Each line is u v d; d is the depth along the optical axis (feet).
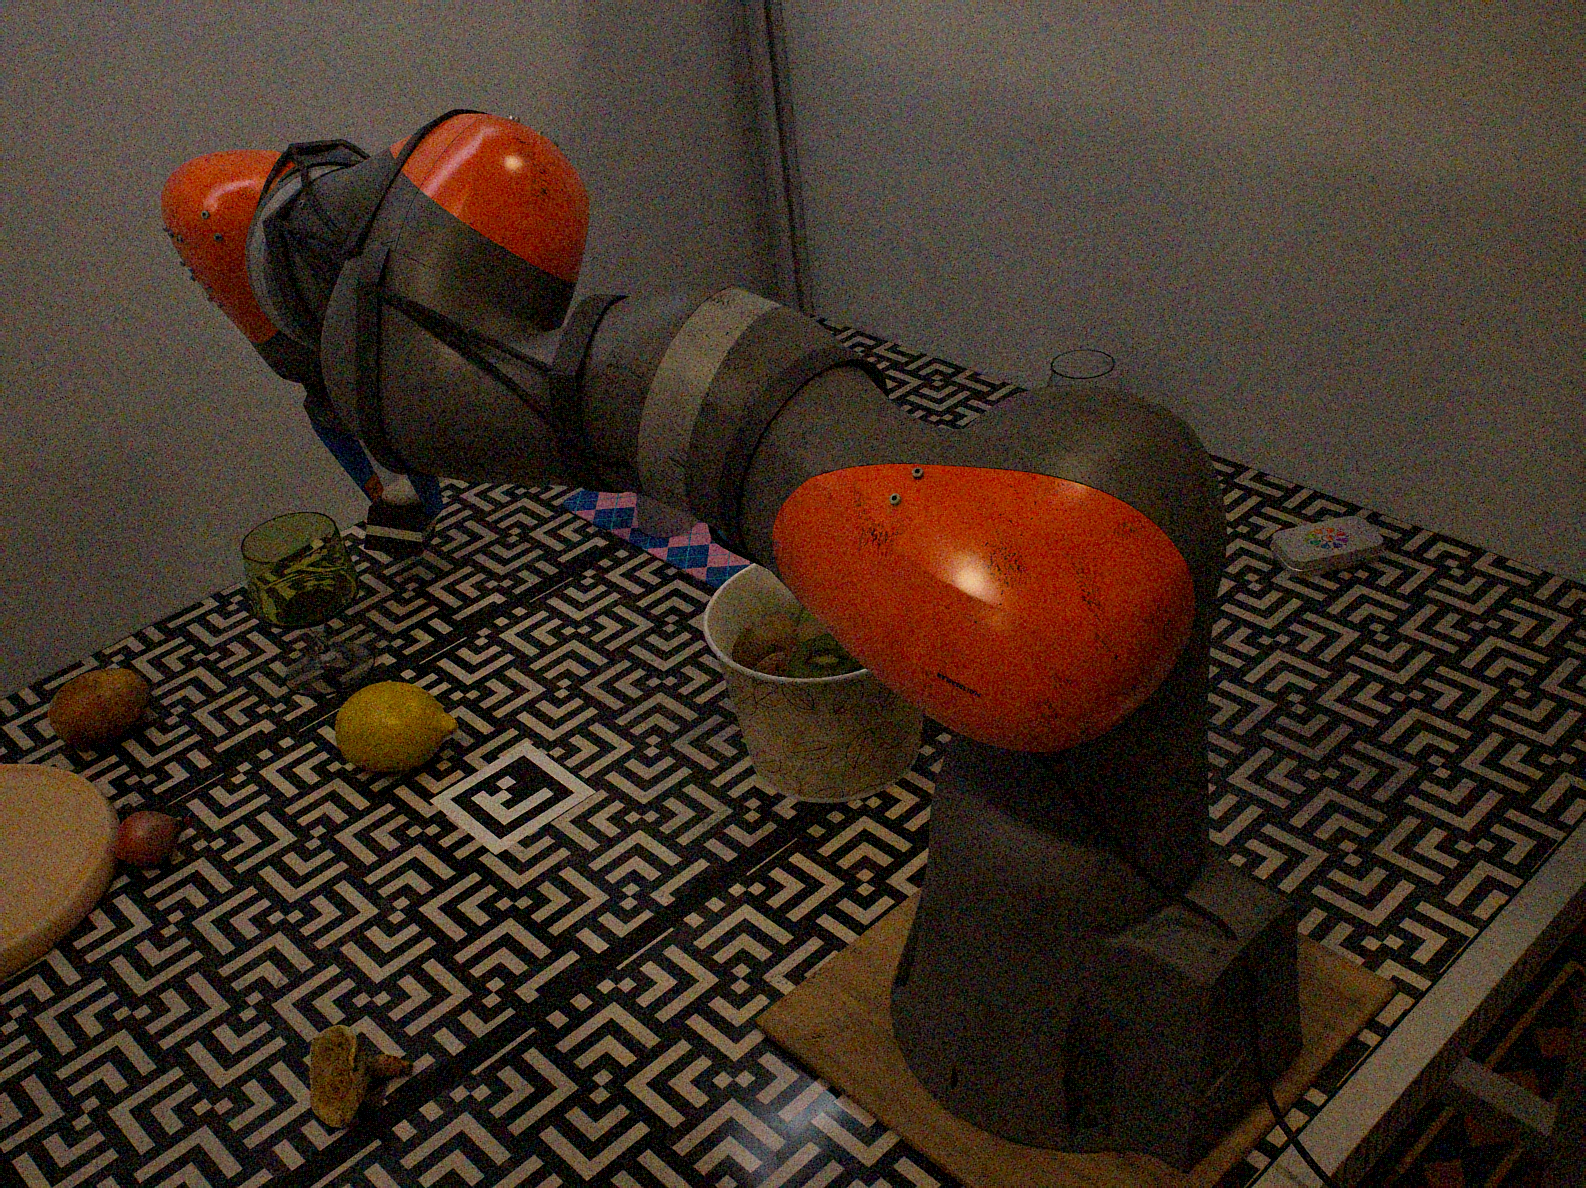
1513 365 4.738
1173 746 3.249
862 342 6.674
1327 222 4.970
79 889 4.325
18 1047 3.991
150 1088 3.846
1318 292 5.101
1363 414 5.178
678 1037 3.816
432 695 4.997
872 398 3.038
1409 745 4.387
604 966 4.019
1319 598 4.959
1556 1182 5.798
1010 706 2.787
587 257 6.189
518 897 4.246
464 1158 3.598
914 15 5.795
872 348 6.621
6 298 4.809
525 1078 3.762
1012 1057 3.396
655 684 4.933
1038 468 2.843
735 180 6.560
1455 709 4.487
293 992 4.051
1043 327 6.007
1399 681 4.607
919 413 6.142
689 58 6.207
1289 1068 3.540
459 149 3.390
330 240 3.499
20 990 4.148
